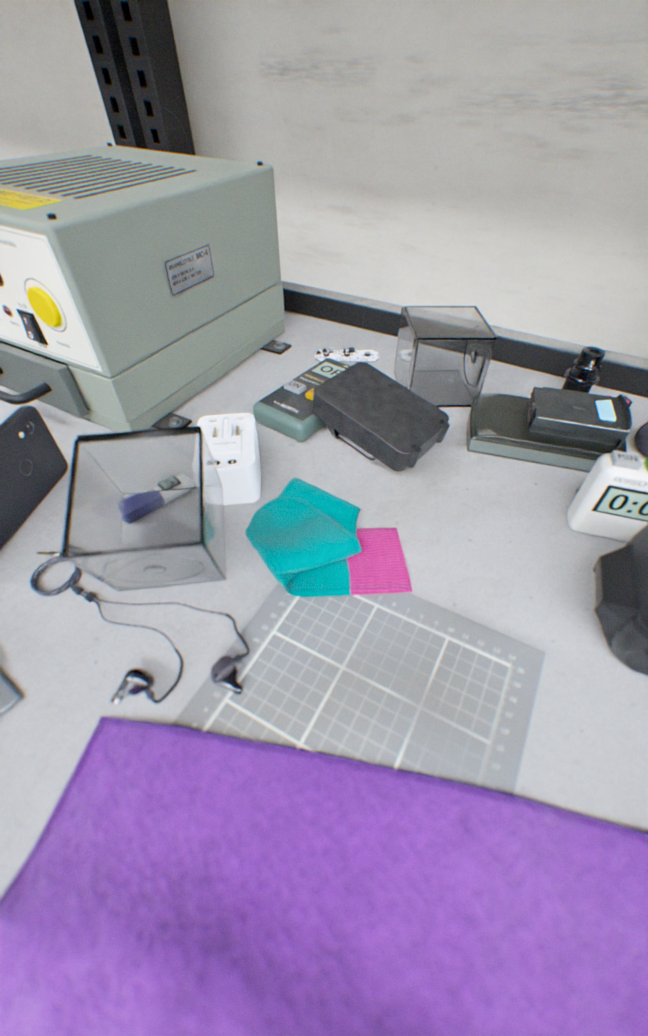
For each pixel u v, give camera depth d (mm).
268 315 526
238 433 363
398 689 255
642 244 519
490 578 313
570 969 180
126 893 188
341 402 373
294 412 412
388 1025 165
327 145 606
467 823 209
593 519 326
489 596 303
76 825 208
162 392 422
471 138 530
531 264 583
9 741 238
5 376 428
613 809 218
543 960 181
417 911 188
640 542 261
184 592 303
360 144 587
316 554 302
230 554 326
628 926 189
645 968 181
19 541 333
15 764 230
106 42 532
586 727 245
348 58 537
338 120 582
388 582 304
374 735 238
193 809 212
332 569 310
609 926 188
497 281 616
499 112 504
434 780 221
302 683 257
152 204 342
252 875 195
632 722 247
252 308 495
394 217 625
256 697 252
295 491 360
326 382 386
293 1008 164
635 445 421
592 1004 174
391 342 563
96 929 176
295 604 294
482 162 539
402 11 491
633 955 183
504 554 328
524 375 510
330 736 238
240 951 174
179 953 171
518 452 396
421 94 526
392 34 506
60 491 370
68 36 682
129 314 359
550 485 381
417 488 376
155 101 548
